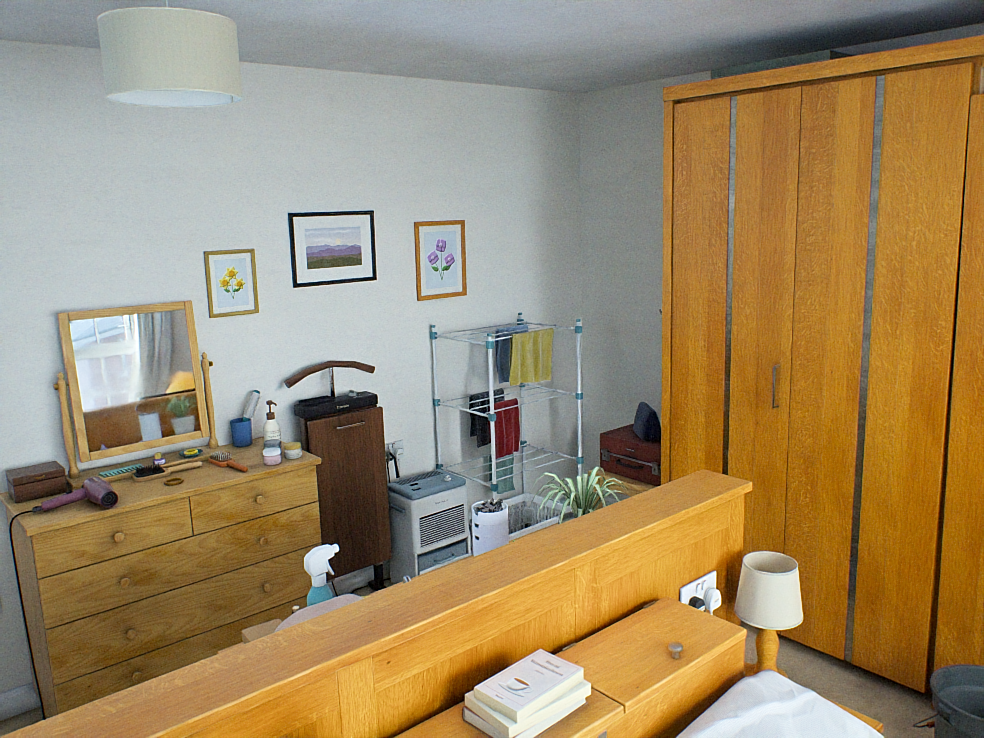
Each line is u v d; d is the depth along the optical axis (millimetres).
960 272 2567
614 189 4393
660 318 4283
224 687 1290
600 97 4373
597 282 4587
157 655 2851
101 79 2927
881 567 2909
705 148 3211
